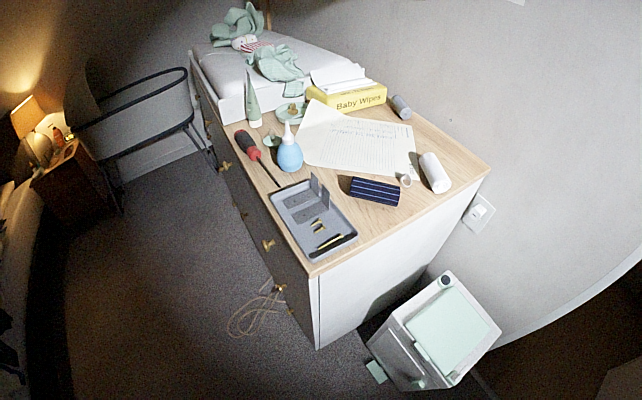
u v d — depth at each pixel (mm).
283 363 1004
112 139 1106
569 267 406
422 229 529
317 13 848
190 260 1327
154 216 1527
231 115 598
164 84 1415
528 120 404
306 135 575
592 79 233
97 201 1333
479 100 495
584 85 255
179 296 1182
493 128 495
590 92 250
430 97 622
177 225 1484
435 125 653
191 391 873
